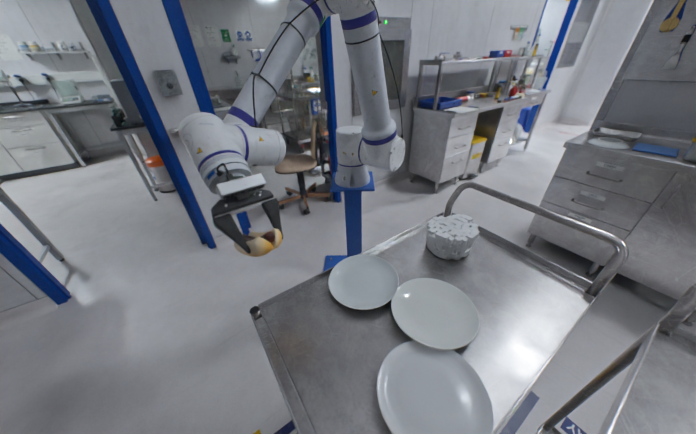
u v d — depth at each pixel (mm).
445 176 2803
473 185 919
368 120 1018
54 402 1241
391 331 593
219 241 2207
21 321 1635
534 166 3497
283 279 1876
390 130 1048
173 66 1529
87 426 1156
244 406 1203
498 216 2490
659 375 498
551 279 710
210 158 512
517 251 812
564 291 675
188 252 2170
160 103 1571
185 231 2435
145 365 1378
